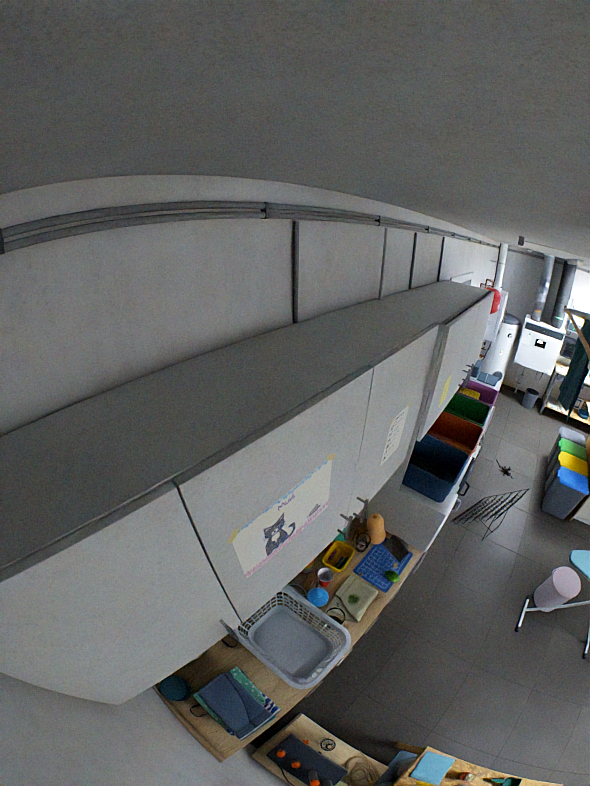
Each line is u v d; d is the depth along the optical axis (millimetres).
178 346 670
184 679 788
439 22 68
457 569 2054
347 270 1067
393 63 123
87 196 395
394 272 1360
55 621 236
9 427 408
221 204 589
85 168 314
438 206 952
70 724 183
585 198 291
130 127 214
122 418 473
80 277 447
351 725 1019
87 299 473
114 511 306
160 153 334
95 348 518
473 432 1626
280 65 137
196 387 575
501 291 3607
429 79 135
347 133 292
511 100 127
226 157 411
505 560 2037
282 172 566
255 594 658
